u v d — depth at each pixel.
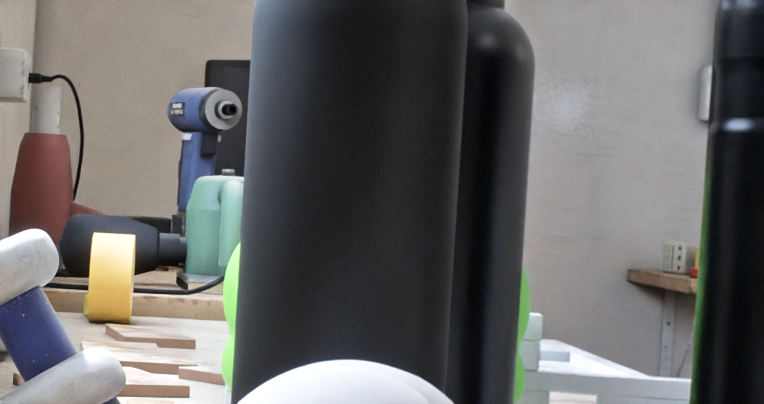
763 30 0.684
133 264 1.953
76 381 0.763
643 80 3.852
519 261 0.796
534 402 1.140
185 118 2.470
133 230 2.245
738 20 0.694
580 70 3.854
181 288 2.245
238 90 2.799
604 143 3.859
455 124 0.686
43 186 2.614
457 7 0.682
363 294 0.671
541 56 3.855
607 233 3.865
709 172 0.709
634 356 3.874
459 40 0.684
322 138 0.671
